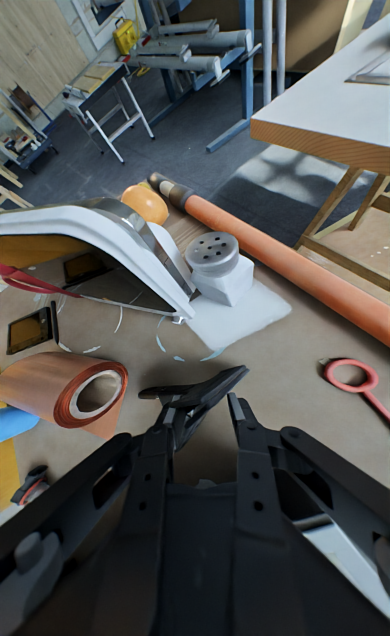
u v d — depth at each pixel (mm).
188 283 178
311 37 1078
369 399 135
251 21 953
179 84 1734
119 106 1807
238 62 1113
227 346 189
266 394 164
